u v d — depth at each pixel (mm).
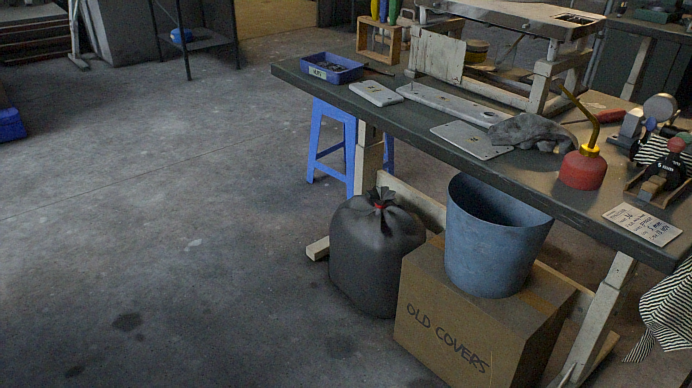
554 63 1100
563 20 1198
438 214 1686
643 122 1081
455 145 1071
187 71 3463
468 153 1044
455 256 1241
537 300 1255
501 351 1222
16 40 3654
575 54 1161
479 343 1273
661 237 805
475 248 1167
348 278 1656
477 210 1375
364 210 1657
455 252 1234
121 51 3677
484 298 1258
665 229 823
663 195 909
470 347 1307
